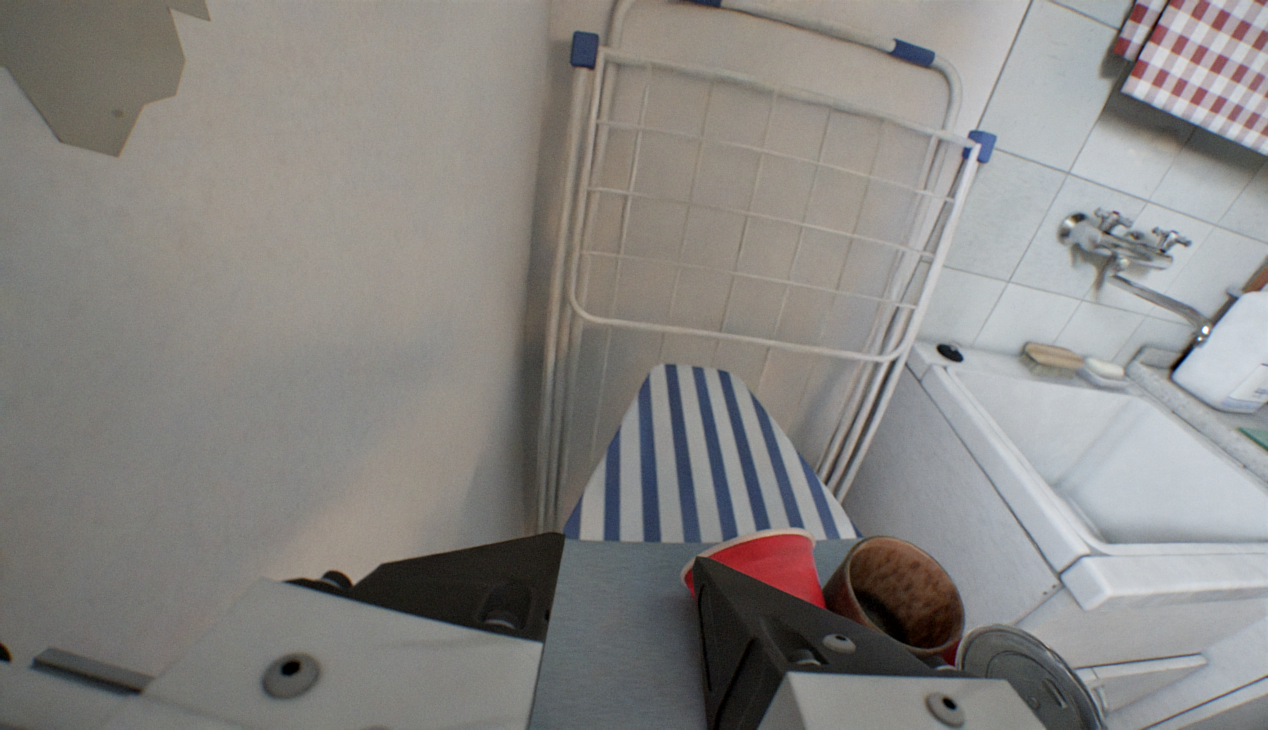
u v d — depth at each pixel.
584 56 0.498
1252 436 0.651
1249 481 0.615
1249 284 0.732
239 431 0.120
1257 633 0.593
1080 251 0.716
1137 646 0.584
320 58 0.130
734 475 0.444
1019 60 0.548
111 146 0.072
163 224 0.087
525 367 0.838
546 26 0.515
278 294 0.132
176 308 0.093
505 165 0.439
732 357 0.838
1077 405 0.801
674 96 0.592
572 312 0.694
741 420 0.511
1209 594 0.433
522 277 0.673
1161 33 0.440
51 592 0.069
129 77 0.073
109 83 0.069
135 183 0.079
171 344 0.093
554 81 0.576
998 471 0.572
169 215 0.088
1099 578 0.417
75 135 0.065
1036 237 0.702
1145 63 0.459
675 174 0.655
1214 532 0.646
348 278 0.176
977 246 0.712
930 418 0.725
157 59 0.077
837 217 0.693
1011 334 0.817
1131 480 0.795
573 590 0.324
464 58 0.264
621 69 0.570
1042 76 0.558
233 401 0.116
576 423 0.916
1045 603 0.485
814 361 0.704
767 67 0.570
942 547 0.651
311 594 0.058
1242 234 0.696
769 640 0.078
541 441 0.743
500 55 0.344
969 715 0.060
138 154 0.078
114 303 0.078
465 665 0.055
